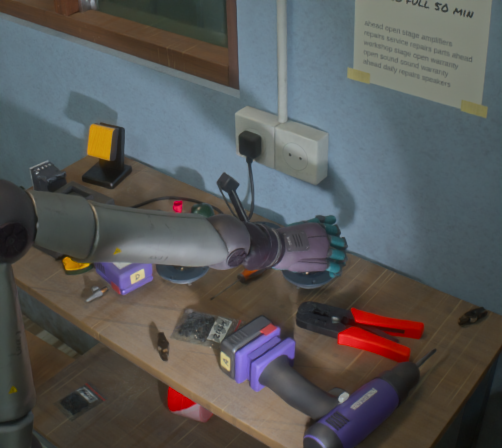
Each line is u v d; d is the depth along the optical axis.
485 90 1.108
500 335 1.159
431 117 1.189
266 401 1.090
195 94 1.539
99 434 1.647
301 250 1.144
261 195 1.511
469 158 1.165
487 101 1.112
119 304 1.306
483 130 1.132
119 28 1.691
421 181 1.242
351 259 1.370
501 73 1.081
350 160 1.330
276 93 1.394
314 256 1.152
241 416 1.068
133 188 1.628
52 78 1.860
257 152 1.400
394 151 1.260
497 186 1.146
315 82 1.324
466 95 1.132
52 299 1.326
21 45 1.903
